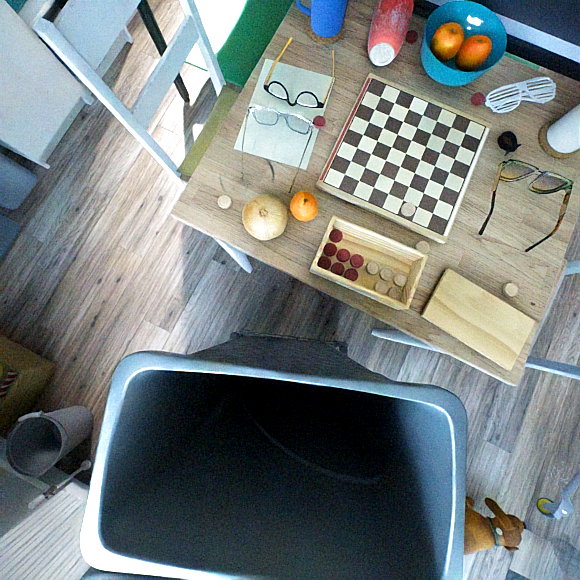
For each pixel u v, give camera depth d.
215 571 0.310
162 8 1.426
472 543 0.962
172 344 1.195
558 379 1.200
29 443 1.024
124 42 1.382
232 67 1.125
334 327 1.215
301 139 0.531
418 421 0.414
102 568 0.308
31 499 0.976
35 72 1.071
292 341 0.990
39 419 1.044
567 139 0.500
